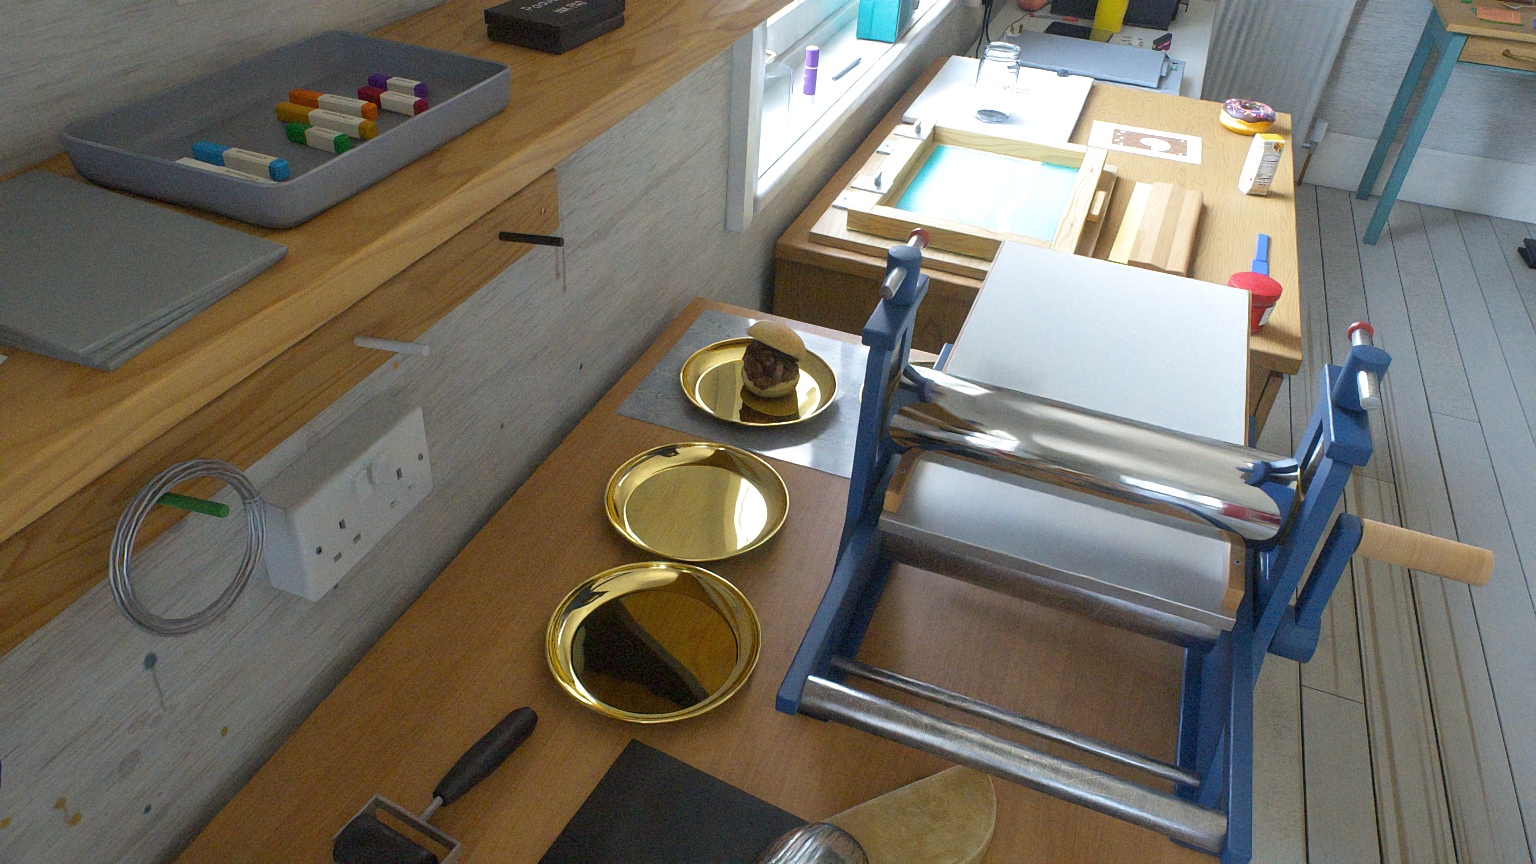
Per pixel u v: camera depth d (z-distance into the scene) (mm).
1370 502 2619
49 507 369
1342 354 3186
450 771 773
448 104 577
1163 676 925
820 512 1072
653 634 927
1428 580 2404
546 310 1090
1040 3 3217
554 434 1180
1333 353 3187
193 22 612
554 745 831
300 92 607
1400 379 3091
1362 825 1880
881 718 689
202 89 582
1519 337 3332
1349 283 3563
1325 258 3706
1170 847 792
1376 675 2165
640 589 969
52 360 405
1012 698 895
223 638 766
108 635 668
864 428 793
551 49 726
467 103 593
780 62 1958
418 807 781
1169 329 1037
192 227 476
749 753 835
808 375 1268
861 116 2098
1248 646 755
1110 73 2590
